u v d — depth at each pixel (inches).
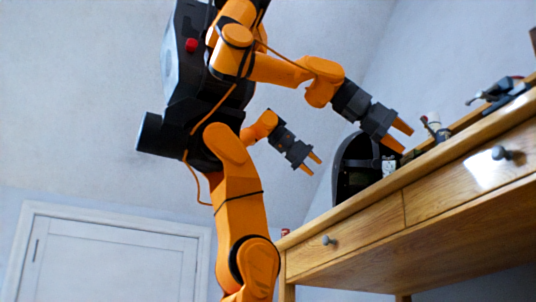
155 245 106.86
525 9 69.99
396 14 101.27
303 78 50.16
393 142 50.17
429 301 76.46
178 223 110.05
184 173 107.84
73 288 97.38
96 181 103.82
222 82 57.58
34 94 93.29
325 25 101.01
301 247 67.79
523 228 46.17
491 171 39.88
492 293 65.79
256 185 55.22
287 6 97.52
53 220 100.60
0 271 93.06
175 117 55.06
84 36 91.01
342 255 58.11
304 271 65.79
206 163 56.45
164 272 105.66
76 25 89.86
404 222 48.97
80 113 96.94
